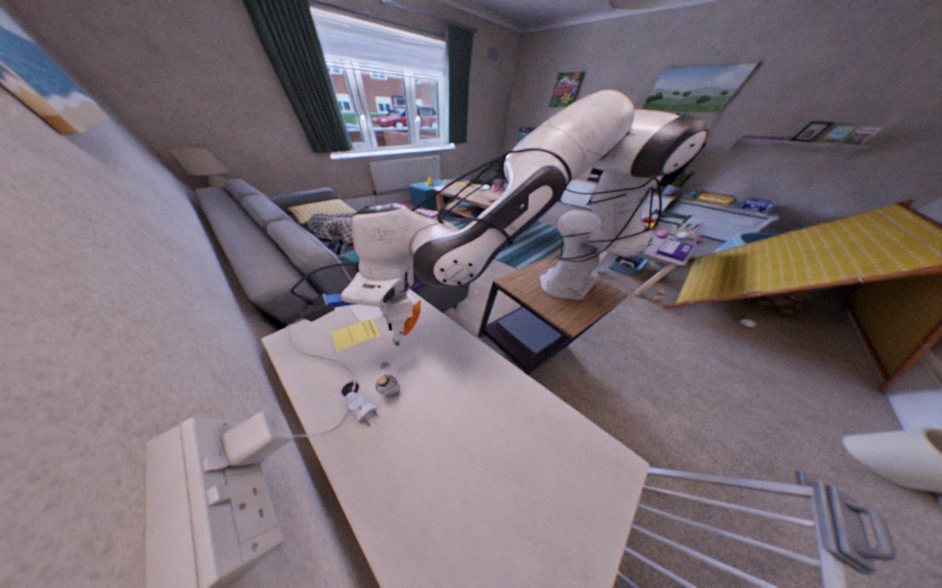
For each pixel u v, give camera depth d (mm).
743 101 2102
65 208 333
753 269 1463
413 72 2388
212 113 1659
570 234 661
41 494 131
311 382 467
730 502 805
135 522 155
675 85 2288
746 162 2296
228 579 160
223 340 440
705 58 2104
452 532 307
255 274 739
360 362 507
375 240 306
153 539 153
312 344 540
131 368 235
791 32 1779
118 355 234
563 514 325
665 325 1483
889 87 1660
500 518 319
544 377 1163
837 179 2014
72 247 289
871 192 1943
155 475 178
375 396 448
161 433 213
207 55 1495
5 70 426
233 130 1780
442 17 2156
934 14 1451
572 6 2234
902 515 792
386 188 2909
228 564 151
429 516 319
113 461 169
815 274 1141
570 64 2755
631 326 1466
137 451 186
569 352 1290
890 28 1552
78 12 1169
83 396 183
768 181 2273
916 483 811
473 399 450
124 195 552
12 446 135
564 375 1175
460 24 2290
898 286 1191
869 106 1745
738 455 919
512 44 2894
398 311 391
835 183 2032
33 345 179
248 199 1173
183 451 191
